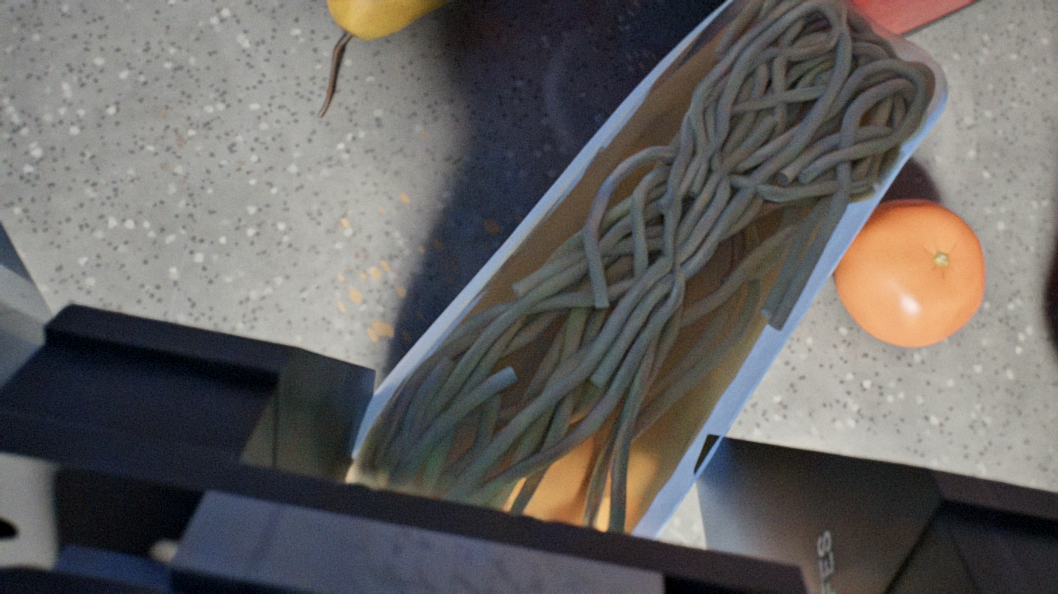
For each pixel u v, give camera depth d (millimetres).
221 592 67
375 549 70
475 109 320
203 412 85
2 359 1123
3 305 545
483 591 69
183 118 303
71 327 89
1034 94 361
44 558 78
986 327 329
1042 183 350
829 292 323
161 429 82
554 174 318
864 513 110
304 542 70
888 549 102
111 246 288
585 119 326
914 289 288
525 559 73
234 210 297
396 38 323
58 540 77
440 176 312
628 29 339
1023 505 95
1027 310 333
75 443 74
